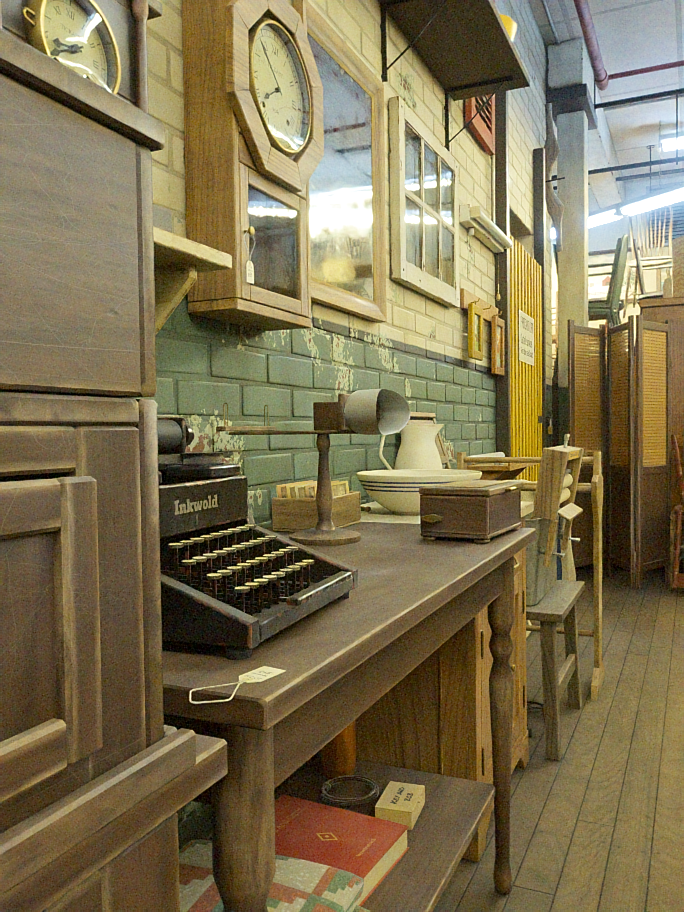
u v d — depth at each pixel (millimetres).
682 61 4499
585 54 4945
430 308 2785
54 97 343
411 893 1210
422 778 1610
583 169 5076
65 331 349
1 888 302
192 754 417
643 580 4770
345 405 1333
